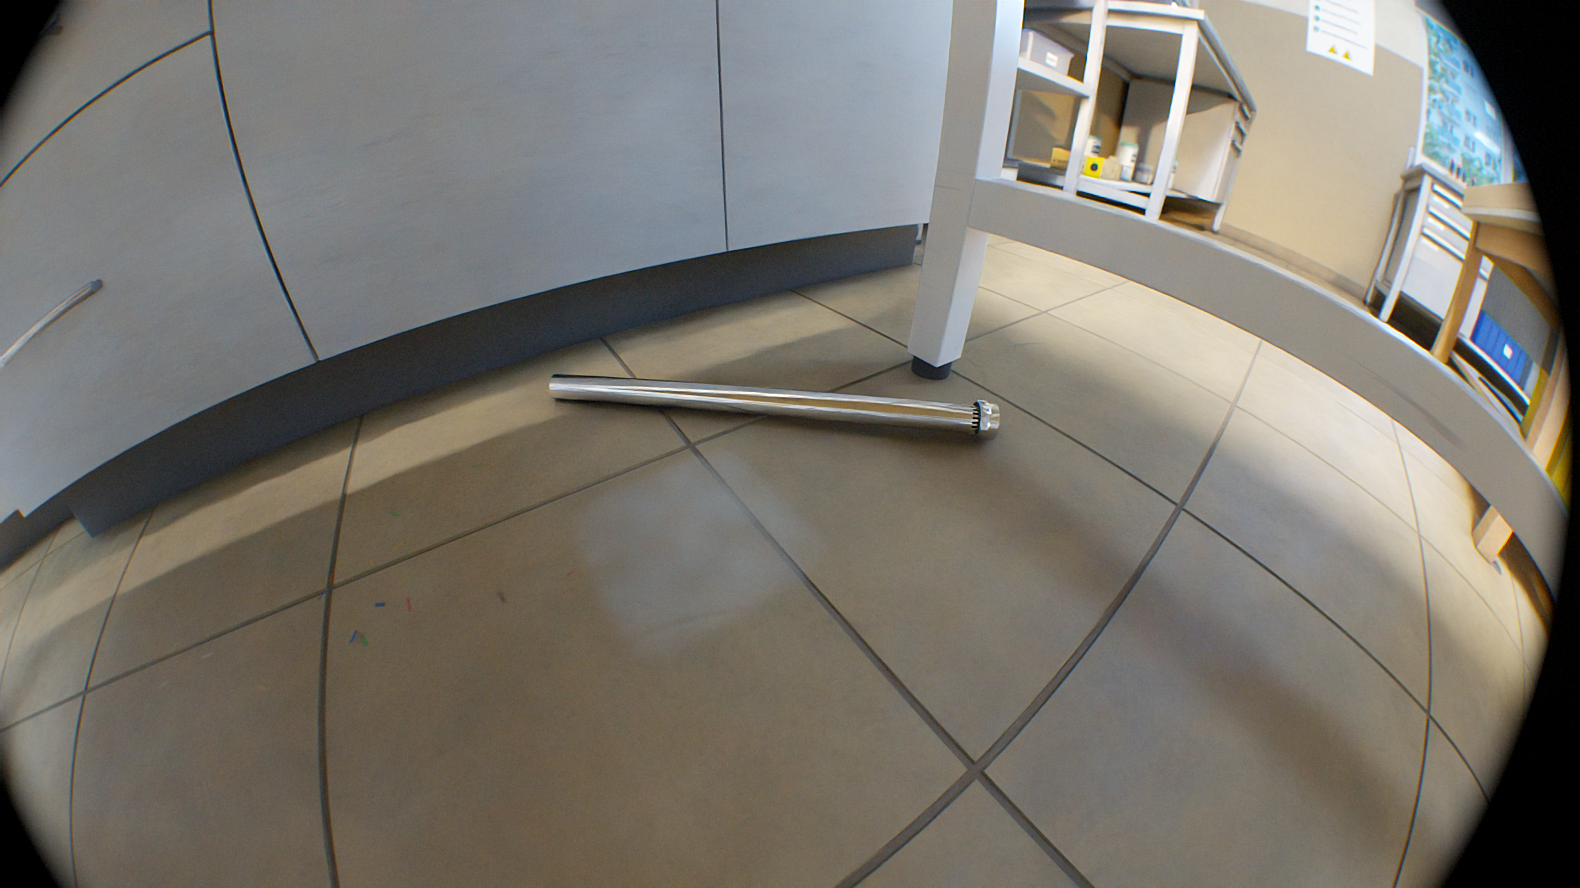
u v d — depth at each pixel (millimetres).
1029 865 158
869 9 476
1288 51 1132
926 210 729
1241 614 245
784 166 550
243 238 275
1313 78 1088
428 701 226
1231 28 1342
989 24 284
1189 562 289
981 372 524
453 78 317
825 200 612
